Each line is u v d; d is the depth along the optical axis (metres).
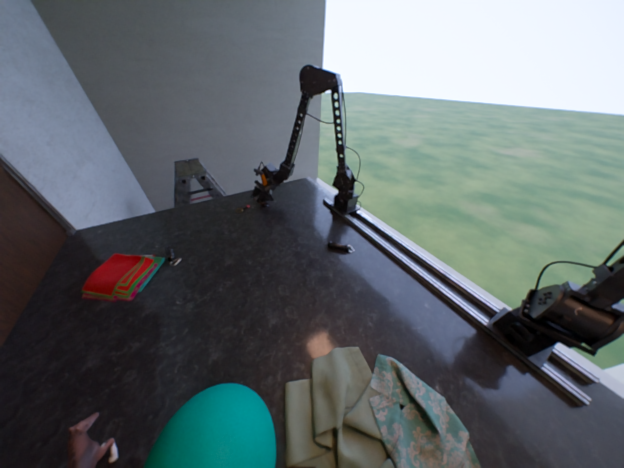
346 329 0.515
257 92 2.179
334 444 0.350
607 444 0.357
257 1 1.783
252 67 2.032
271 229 0.848
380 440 0.356
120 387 0.414
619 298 0.325
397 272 0.668
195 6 1.617
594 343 0.346
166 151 2.059
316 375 0.422
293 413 0.376
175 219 0.899
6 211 0.595
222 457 0.229
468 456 0.340
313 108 2.604
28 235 0.636
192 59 1.779
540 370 0.438
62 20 1.355
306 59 2.242
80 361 0.450
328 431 0.355
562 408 0.395
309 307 0.563
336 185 0.860
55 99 1.154
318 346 0.481
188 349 0.473
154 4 1.510
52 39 1.366
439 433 0.336
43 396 0.401
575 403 0.402
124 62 1.593
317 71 0.634
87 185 1.167
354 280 0.640
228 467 0.226
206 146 2.220
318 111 2.662
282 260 0.706
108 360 0.452
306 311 0.553
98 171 1.352
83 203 1.072
